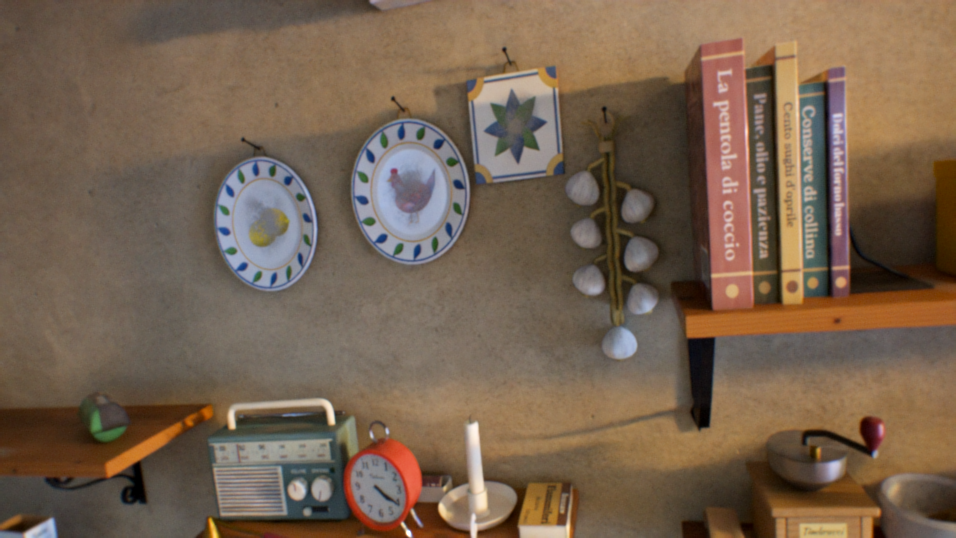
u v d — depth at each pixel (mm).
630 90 783
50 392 1111
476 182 843
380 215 887
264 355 982
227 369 1005
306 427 871
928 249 723
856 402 768
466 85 836
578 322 844
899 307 561
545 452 885
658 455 844
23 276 1088
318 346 954
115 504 1111
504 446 900
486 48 822
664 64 768
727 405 810
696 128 662
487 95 820
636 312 780
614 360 839
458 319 889
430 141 845
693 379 810
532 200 837
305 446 849
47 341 1095
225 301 986
